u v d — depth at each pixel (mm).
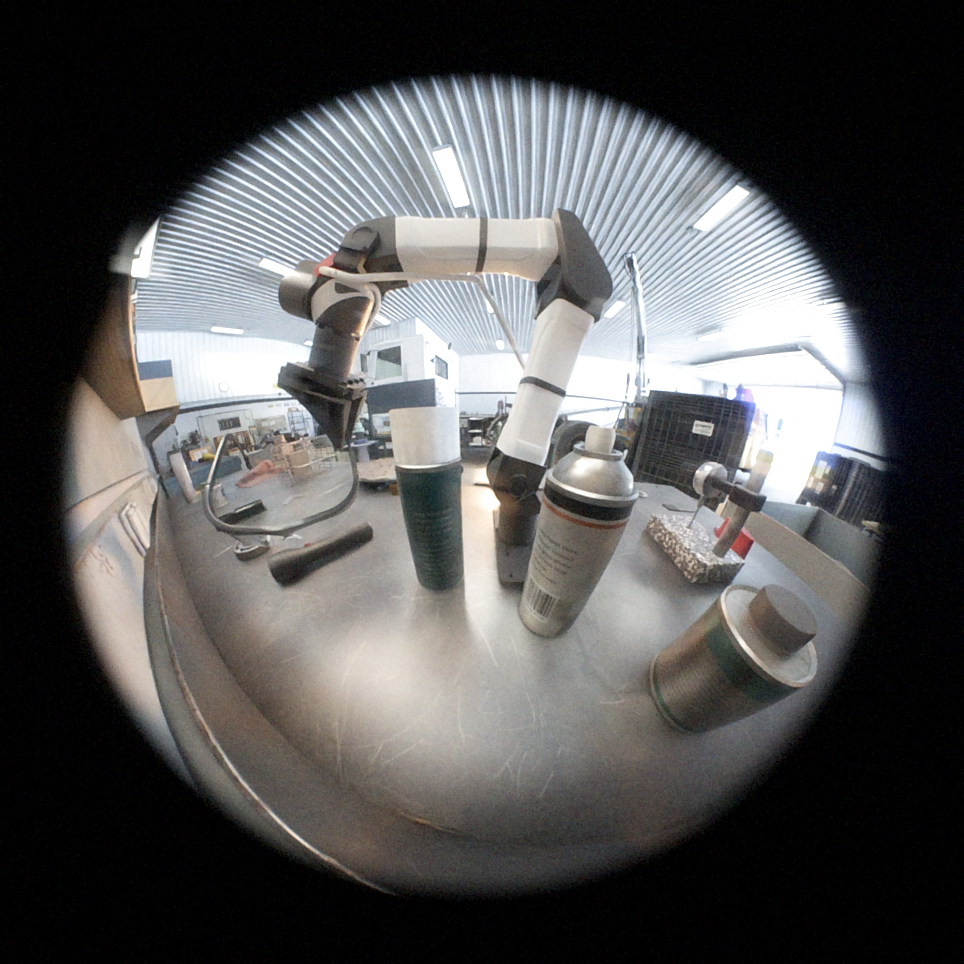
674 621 136
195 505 360
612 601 181
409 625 168
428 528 168
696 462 1358
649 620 148
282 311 3698
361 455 2006
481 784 51
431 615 181
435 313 6308
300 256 2019
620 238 1836
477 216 1969
